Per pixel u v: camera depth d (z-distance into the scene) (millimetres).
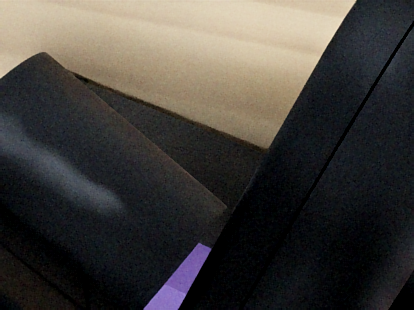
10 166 79
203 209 84
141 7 444
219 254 122
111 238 80
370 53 111
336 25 400
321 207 116
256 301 122
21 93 81
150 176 83
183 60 449
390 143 113
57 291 73
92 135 82
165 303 384
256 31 420
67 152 81
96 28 464
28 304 69
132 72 469
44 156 80
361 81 111
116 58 469
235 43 429
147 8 442
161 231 81
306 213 117
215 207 85
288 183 117
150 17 444
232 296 123
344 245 118
